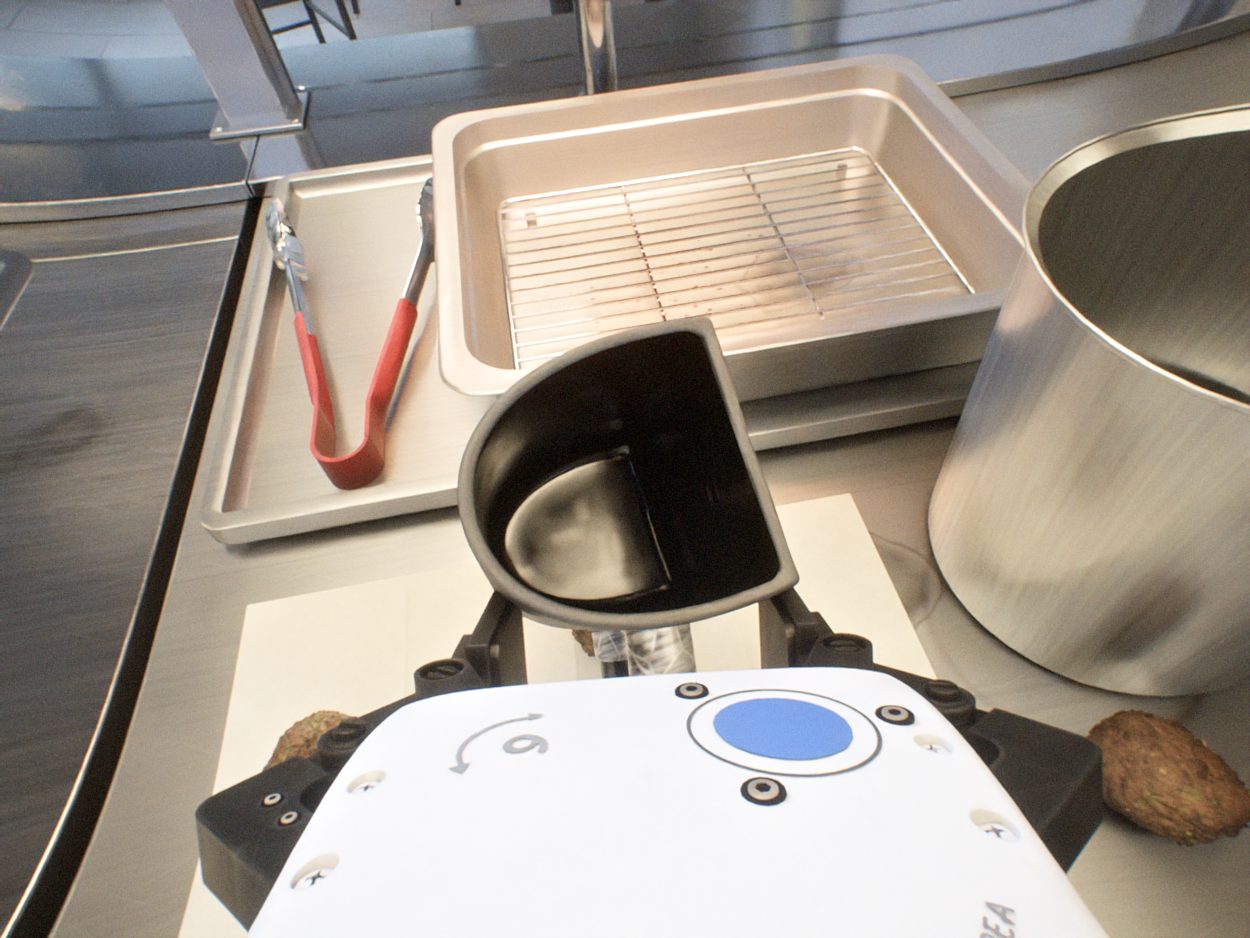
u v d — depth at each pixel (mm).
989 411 281
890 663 322
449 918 79
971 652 324
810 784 98
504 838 91
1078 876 272
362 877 89
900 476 386
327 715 294
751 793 95
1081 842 127
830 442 403
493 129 499
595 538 275
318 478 391
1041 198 257
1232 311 318
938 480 354
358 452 369
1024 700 310
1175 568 242
